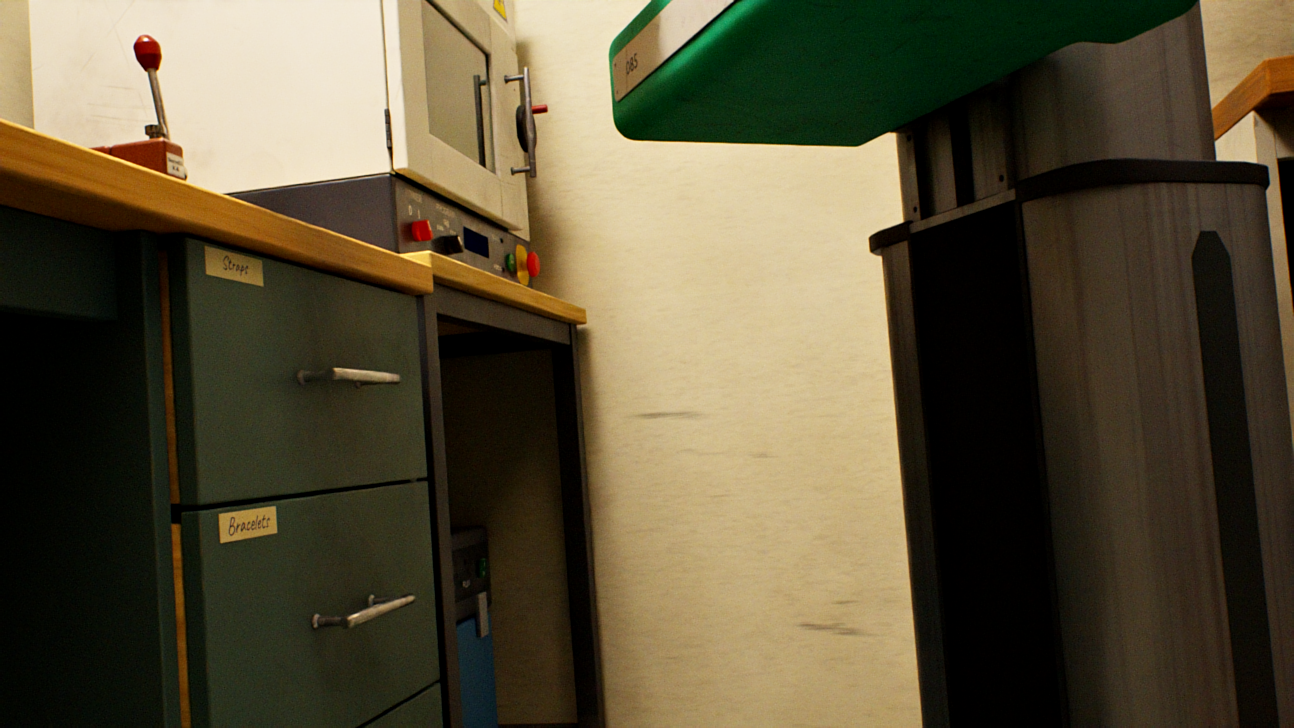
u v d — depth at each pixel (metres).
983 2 0.669
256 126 1.321
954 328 0.896
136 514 0.751
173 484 0.770
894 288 0.971
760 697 1.766
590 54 1.867
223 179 1.328
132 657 0.747
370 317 1.045
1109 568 0.771
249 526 0.819
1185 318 0.777
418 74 1.337
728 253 1.805
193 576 0.762
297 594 0.877
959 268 0.887
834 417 1.759
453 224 1.463
